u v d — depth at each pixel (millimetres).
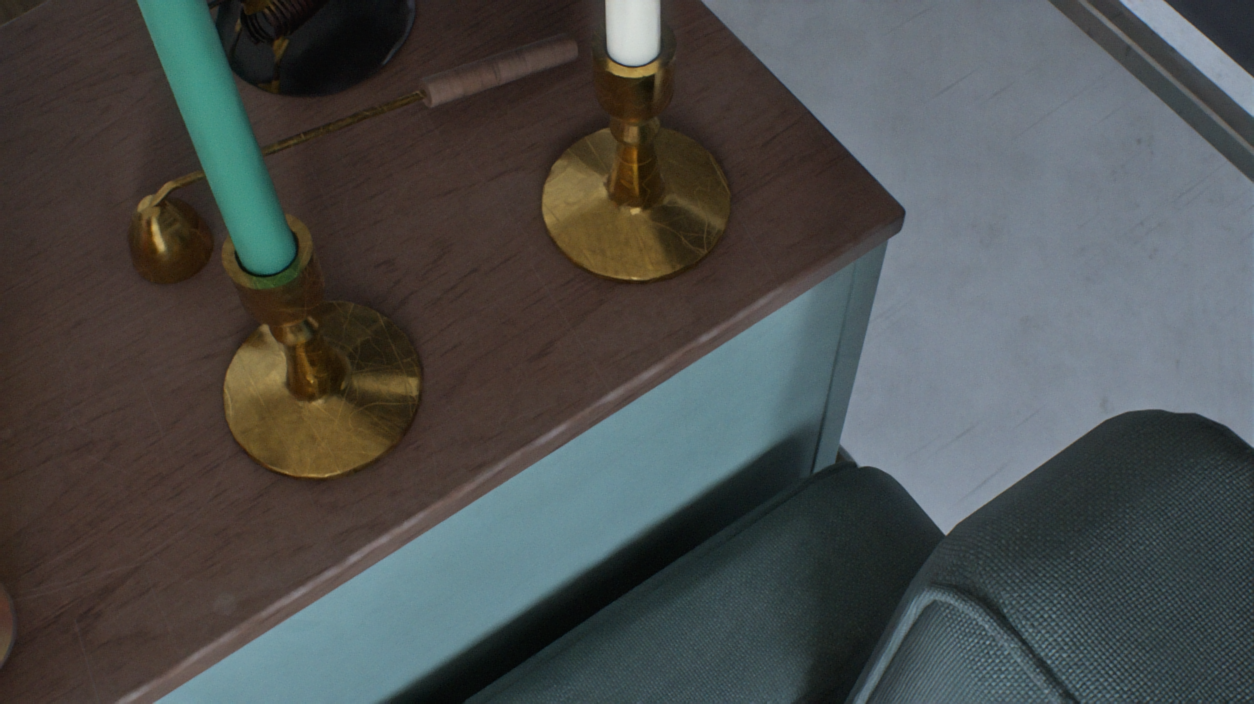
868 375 1247
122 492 630
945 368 1250
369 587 654
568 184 693
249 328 667
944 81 1392
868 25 1425
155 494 629
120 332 667
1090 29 620
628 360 657
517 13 752
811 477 815
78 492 630
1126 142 1358
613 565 824
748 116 719
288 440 633
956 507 1190
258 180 510
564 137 715
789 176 702
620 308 670
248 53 740
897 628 544
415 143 714
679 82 729
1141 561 484
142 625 602
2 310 674
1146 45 603
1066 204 1326
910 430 1223
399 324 667
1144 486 503
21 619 603
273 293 552
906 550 787
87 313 672
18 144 718
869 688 592
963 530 513
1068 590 478
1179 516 494
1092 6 613
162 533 621
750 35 1421
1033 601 479
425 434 642
